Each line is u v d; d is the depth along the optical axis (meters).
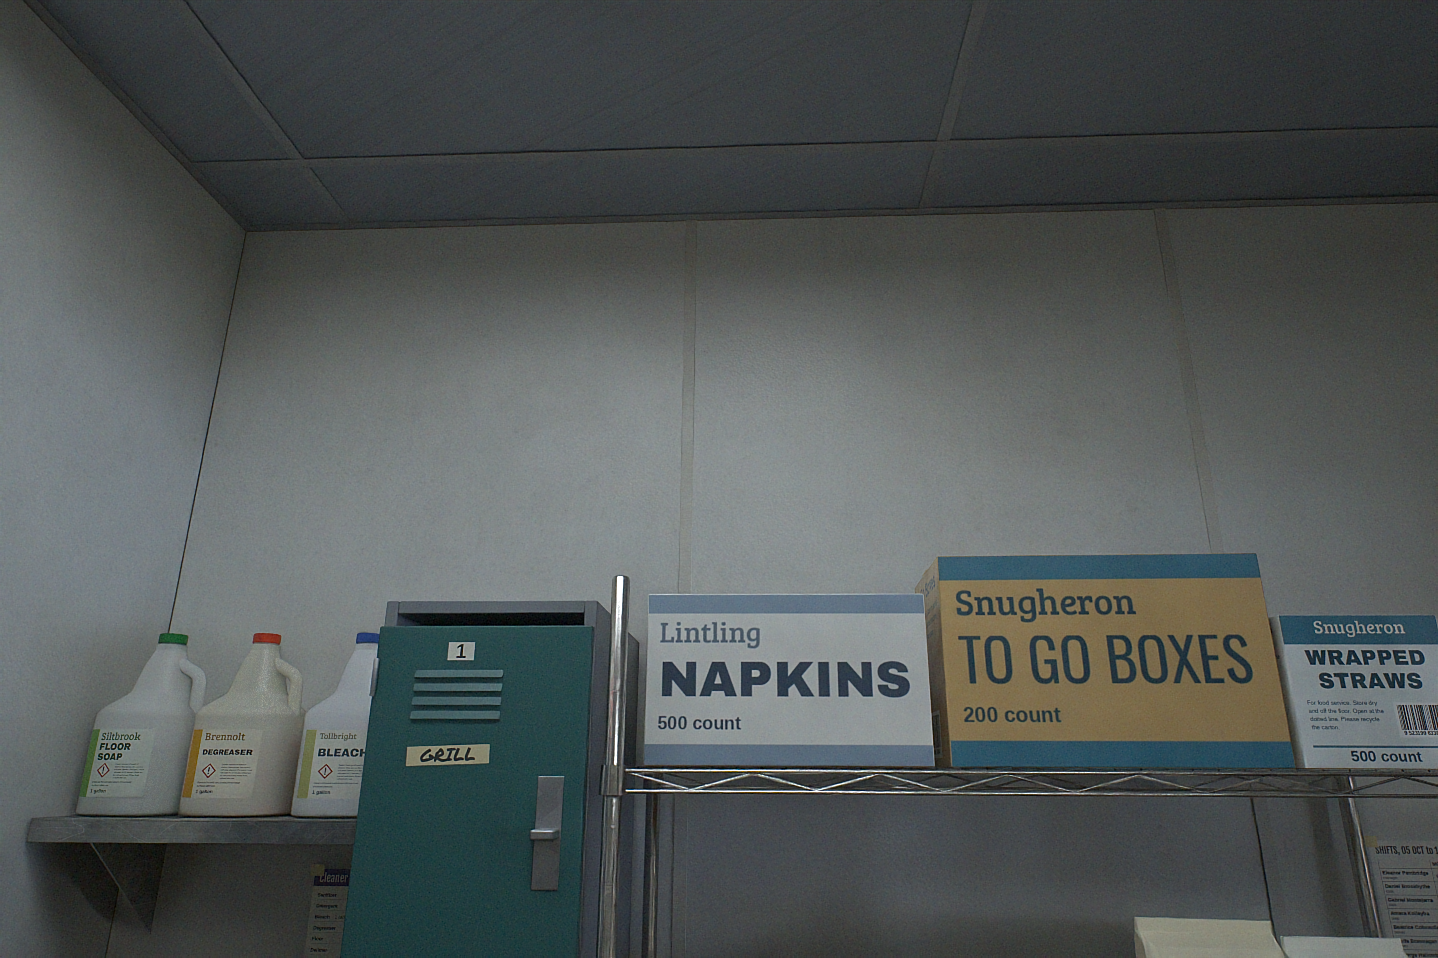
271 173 1.817
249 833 1.368
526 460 1.803
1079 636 1.281
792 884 1.539
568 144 1.728
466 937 1.107
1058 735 1.241
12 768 1.370
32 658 1.409
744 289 1.898
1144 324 1.828
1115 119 1.655
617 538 1.744
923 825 1.557
